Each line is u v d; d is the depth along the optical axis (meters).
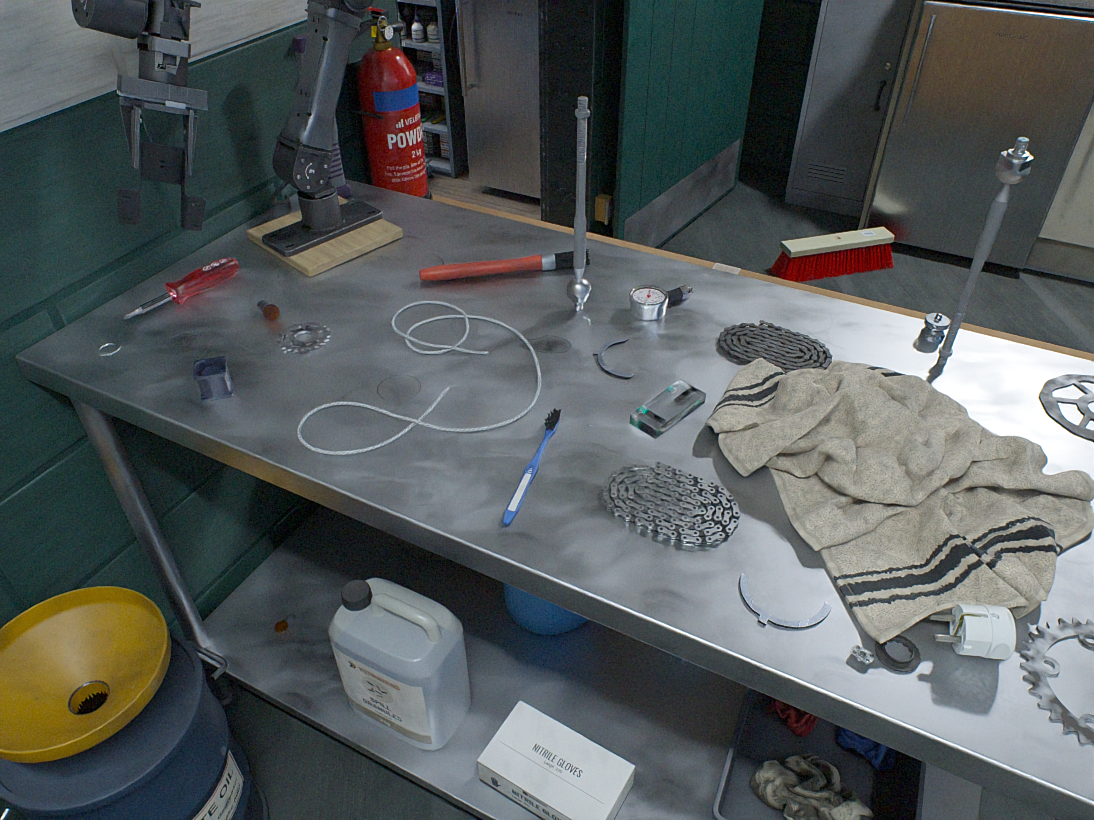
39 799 1.081
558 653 1.517
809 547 0.844
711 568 0.824
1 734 1.066
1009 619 0.721
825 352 1.097
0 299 1.071
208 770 1.228
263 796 1.493
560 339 1.130
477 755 1.368
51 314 1.143
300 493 0.952
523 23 2.918
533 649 1.524
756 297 1.211
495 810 1.299
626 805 1.304
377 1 1.534
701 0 2.627
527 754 1.300
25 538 1.208
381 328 1.153
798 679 0.728
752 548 0.843
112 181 1.163
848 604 0.788
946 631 0.766
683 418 1.000
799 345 1.105
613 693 1.455
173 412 1.013
